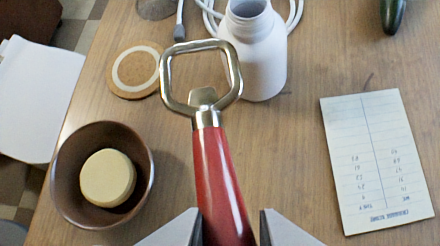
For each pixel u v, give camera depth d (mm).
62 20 1643
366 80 453
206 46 190
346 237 336
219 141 154
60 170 328
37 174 1168
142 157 364
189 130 405
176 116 415
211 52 473
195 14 512
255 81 386
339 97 433
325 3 530
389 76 457
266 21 345
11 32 1211
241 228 131
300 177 376
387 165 381
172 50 186
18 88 916
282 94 438
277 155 391
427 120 419
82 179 329
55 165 323
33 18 1351
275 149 395
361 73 459
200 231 123
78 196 331
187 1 526
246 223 135
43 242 309
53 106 891
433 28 507
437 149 396
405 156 387
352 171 377
